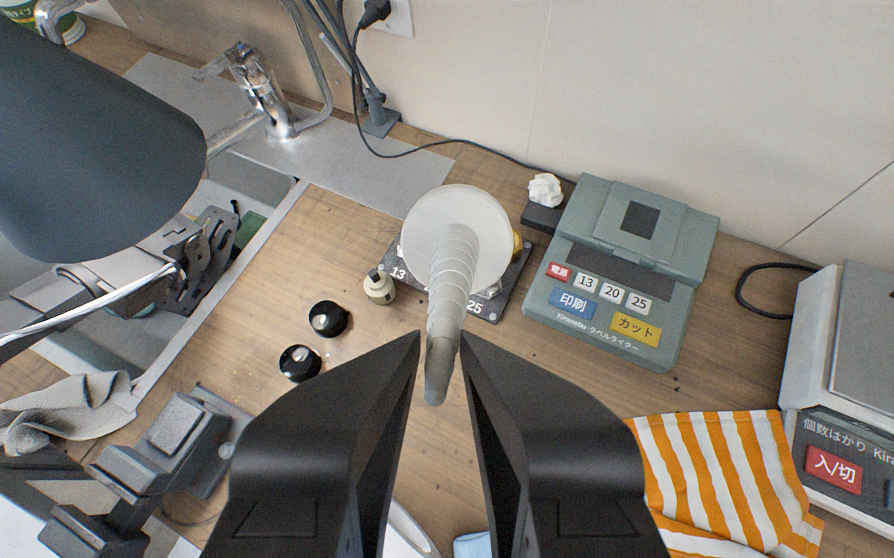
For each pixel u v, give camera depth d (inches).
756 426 16.68
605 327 17.76
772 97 15.46
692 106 17.13
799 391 16.12
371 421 3.12
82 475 26.91
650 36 15.63
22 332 12.55
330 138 25.30
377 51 22.52
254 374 19.28
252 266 21.78
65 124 9.75
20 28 9.37
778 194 18.69
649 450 16.91
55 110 9.58
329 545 2.39
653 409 17.72
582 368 18.62
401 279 20.72
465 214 9.48
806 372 16.19
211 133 26.00
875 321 15.85
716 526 15.41
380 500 3.85
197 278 21.35
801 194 18.18
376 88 22.81
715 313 19.40
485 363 4.20
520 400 3.29
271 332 20.13
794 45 13.83
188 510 16.97
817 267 20.12
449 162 24.02
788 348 17.97
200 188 31.47
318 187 23.81
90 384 19.00
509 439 3.10
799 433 15.74
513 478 4.04
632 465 2.68
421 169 23.90
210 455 17.44
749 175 18.56
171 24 26.86
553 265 18.94
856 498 14.74
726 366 18.34
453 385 18.59
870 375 15.02
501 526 3.73
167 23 26.97
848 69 13.71
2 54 8.82
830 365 15.38
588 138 20.92
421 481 16.99
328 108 24.21
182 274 16.83
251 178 27.34
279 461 2.63
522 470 2.78
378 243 21.99
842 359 15.31
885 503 14.61
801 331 17.58
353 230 22.42
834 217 18.37
